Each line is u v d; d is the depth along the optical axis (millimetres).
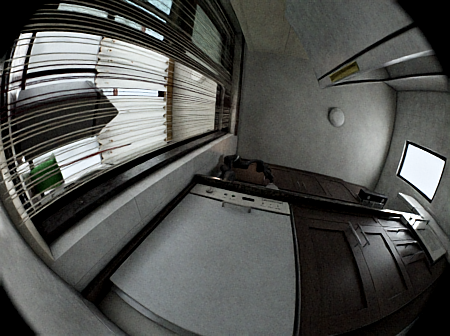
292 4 221
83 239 238
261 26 731
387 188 1303
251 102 1985
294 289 305
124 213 406
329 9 108
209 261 418
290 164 2174
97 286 224
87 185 413
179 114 2427
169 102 2299
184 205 692
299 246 466
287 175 1753
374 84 1040
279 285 328
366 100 1248
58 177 587
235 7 517
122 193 457
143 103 1572
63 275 136
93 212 331
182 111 2386
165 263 386
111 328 119
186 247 463
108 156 1269
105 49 719
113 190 428
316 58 364
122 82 1186
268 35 861
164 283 318
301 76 1560
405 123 784
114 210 366
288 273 366
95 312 137
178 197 738
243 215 655
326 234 515
